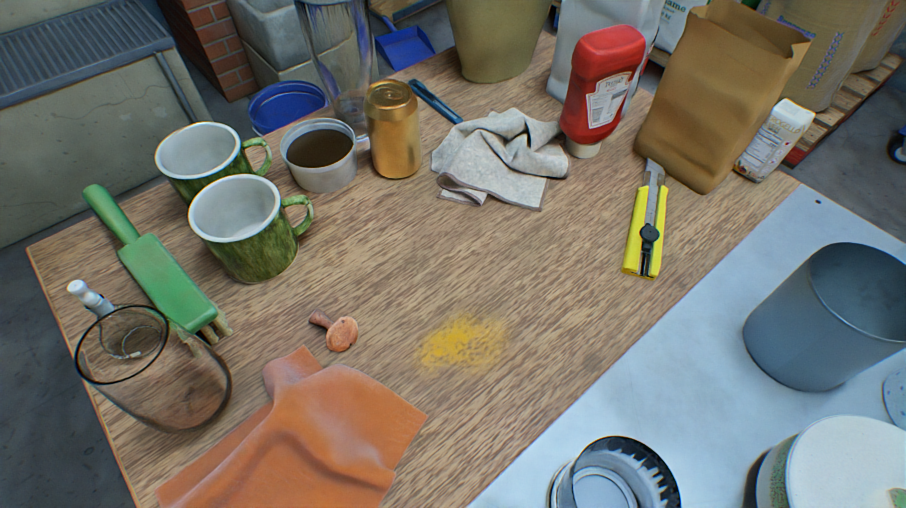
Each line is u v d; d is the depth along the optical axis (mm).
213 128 583
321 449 415
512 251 584
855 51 1639
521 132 679
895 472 367
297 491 427
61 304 535
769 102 549
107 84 1487
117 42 1529
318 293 547
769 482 394
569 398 482
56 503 1170
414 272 565
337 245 586
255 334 517
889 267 447
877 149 1923
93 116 1517
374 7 2420
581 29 643
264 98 1718
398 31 2265
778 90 540
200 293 482
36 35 1514
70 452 1236
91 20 1598
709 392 487
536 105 743
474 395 482
